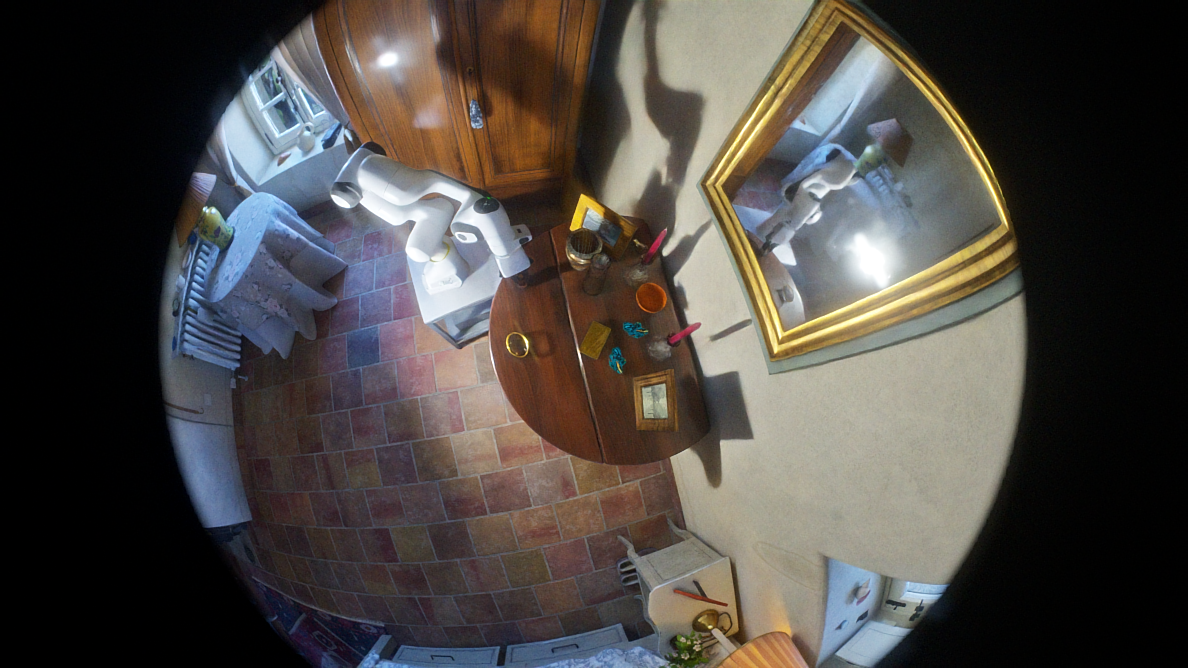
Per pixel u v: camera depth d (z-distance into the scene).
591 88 1.537
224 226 0.800
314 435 1.398
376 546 1.300
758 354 0.797
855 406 0.489
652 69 0.883
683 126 0.851
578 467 1.637
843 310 0.464
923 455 0.315
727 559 1.006
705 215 0.897
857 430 0.484
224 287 0.845
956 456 0.236
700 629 0.866
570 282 1.133
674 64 0.755
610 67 1.202
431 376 1.636
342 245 1.735
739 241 0.717
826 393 0.569
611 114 1.376
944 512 0.230
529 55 0.874
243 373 1.346
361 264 1.727
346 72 0.604
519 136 1.308
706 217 0.895
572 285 1.131
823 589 0.530
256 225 0.962
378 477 1.427
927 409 0.315
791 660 0.432
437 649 1.107
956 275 0.220
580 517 1.562
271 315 1.244
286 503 1.210
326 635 0.896
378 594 1.195
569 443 0.986
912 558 0.271
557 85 1.053
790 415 0.696
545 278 1.122
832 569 0.541
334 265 1.615
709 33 0.546
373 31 0.501
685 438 1.047
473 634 1.237
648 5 0.703
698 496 1.322
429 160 1.268
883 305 0.371
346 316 1.627
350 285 1.679
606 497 1.614
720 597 0.953
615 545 1.543
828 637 0.467
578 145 2.079
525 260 0.953
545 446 1.641
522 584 1.399
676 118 0.871
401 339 1.658
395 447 1.495
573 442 0.989
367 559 1.259
